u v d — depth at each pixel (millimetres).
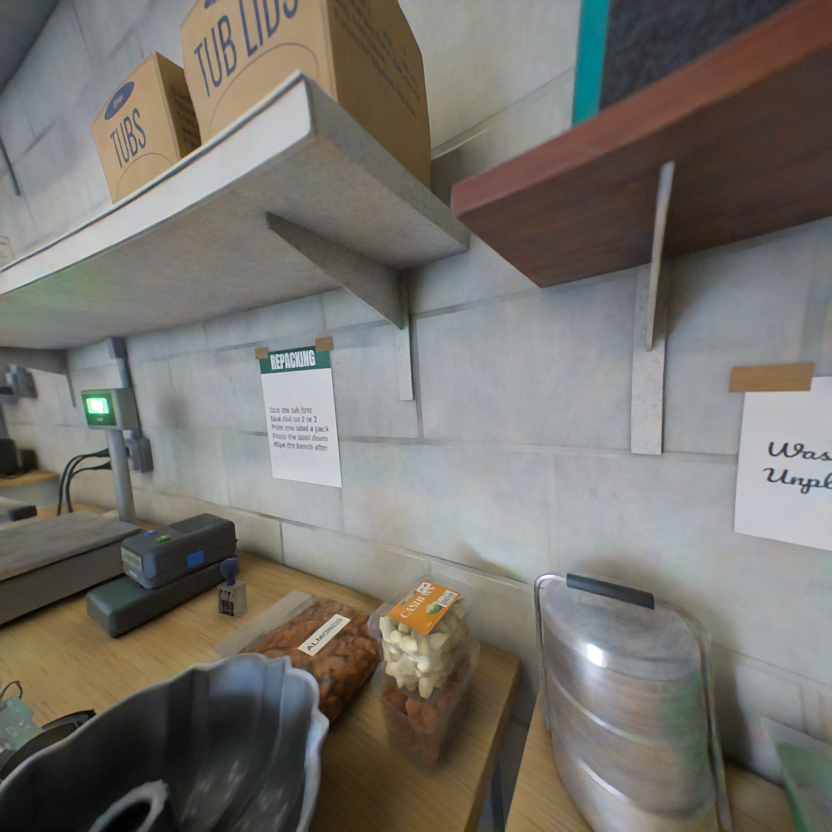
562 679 339
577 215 240
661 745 300
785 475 341
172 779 385
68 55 929
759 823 352
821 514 335
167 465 1047
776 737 379
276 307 698
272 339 720
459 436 513
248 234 393
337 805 360
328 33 291
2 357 1223
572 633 322
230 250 434
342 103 299
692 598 391
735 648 381
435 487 548
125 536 794
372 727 421
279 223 355
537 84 408
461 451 514
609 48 239
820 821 328
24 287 580
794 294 326
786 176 233
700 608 389
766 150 202
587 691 317
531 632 494
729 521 366
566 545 451
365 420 611
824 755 366
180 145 416
